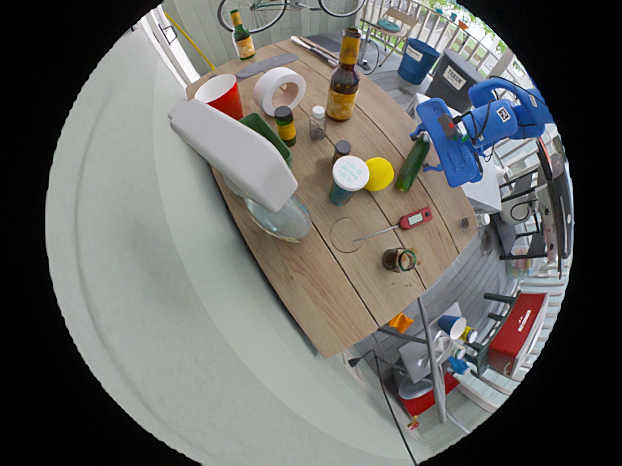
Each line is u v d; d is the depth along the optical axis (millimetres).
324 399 187
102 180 70
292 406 131
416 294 313
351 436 129
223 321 158
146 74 162
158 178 171
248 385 107
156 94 217
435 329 566
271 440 62
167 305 96
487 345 535
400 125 373
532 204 582
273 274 325
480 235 1069
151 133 166
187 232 189
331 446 84
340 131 369
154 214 131
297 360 226
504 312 817
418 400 703
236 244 331
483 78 581
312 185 349
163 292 100
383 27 900
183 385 59
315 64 414
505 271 1001
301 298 317
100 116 59
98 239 57
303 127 371
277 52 433
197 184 298
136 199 112
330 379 277
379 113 378
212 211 307
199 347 98
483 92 170
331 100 309
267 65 413
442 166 289
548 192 300
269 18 1013
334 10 1102
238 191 111
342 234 334
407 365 543
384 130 370
